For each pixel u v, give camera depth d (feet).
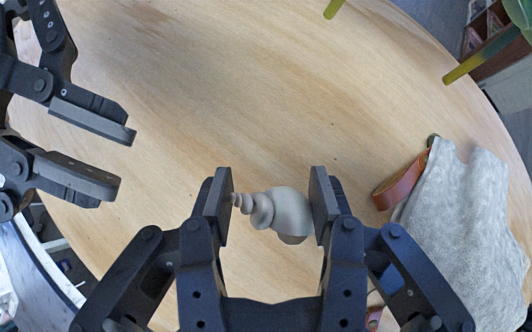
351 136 0.682
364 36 0.719
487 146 0.693
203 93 0.688
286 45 0.708
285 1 0.728
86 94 0.196
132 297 0.185
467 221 0.496
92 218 0.642
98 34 0.712
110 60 0.698
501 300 0.292
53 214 0.636
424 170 0.635
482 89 4.204
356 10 0.732
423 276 0.181
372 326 0.592
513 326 0.210
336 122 0.686
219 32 0.710
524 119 4.264
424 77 0.711
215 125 0.679
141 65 0.696
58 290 0.592
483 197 0.472
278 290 0.636
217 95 0.688
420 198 0.589
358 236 0.241
